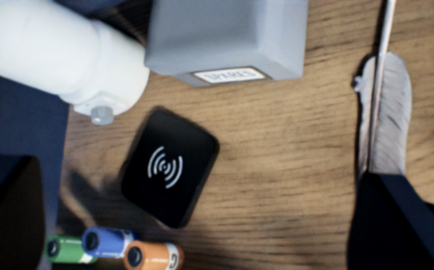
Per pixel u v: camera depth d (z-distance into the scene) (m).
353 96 0.386
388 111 0.366
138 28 0.544
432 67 0.356
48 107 1.876
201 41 0.392
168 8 0.423
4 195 0.075
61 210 0.549
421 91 0.357
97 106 0.493
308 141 0.399
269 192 0.409
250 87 0.442
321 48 0.411
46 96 1.900
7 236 0.077
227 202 0.429
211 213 0.436
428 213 0.079
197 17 0.402
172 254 0.429
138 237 0.475
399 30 0.376
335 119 0.390
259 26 0.364
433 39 0.360
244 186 0.423
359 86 0.382
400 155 0.354
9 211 0.078
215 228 0.430
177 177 0.456
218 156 0.445
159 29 0.422
